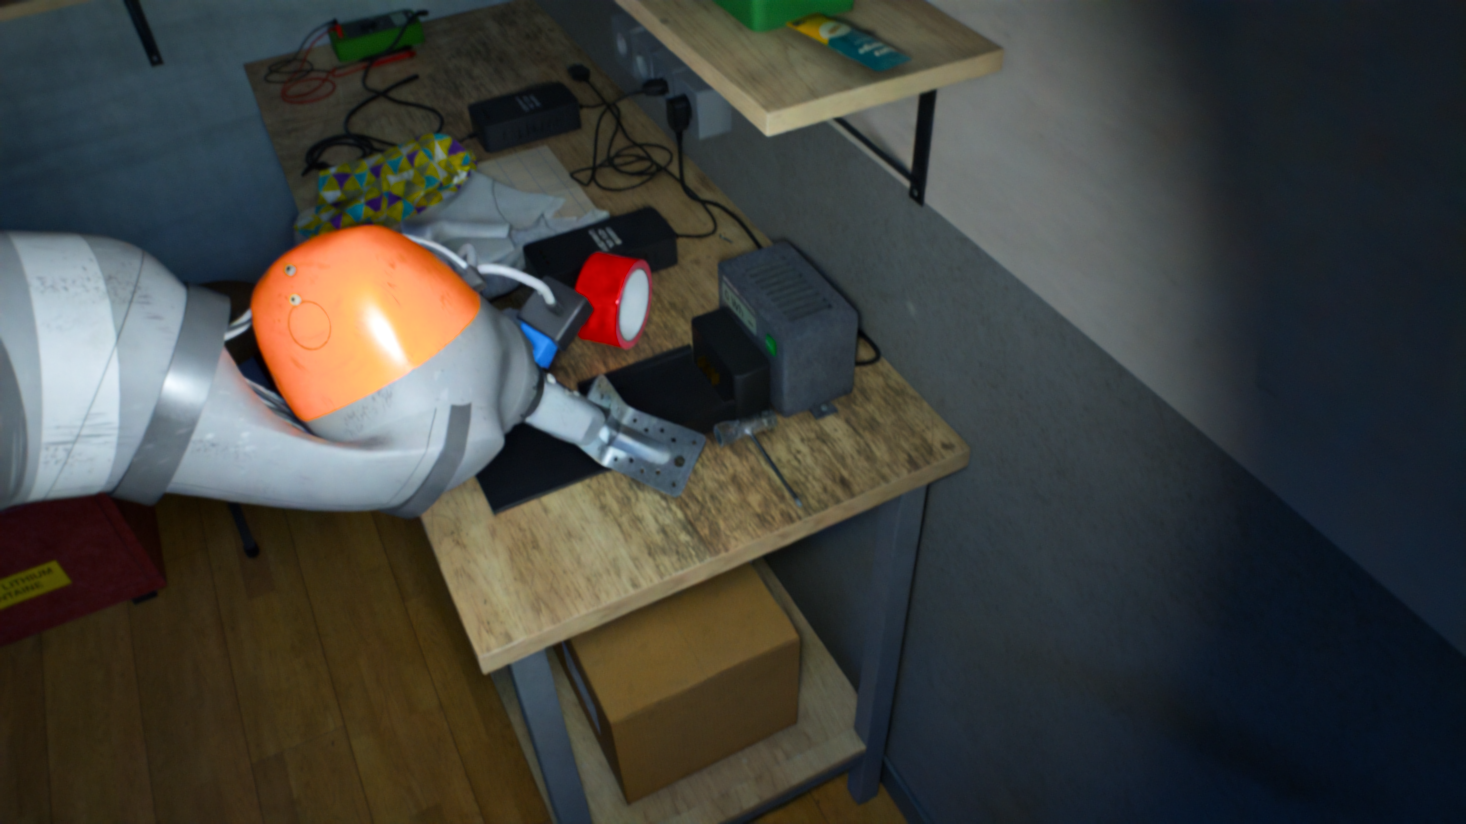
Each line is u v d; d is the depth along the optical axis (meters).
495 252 1.473
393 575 2.224
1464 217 0.605
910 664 1.587
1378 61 0.620
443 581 2.209
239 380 0.542
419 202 1.578
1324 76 0.656
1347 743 0.831
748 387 1.216
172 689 2.032
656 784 1.613
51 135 1.944
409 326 0.599
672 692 1.472
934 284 1.162
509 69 1.929
